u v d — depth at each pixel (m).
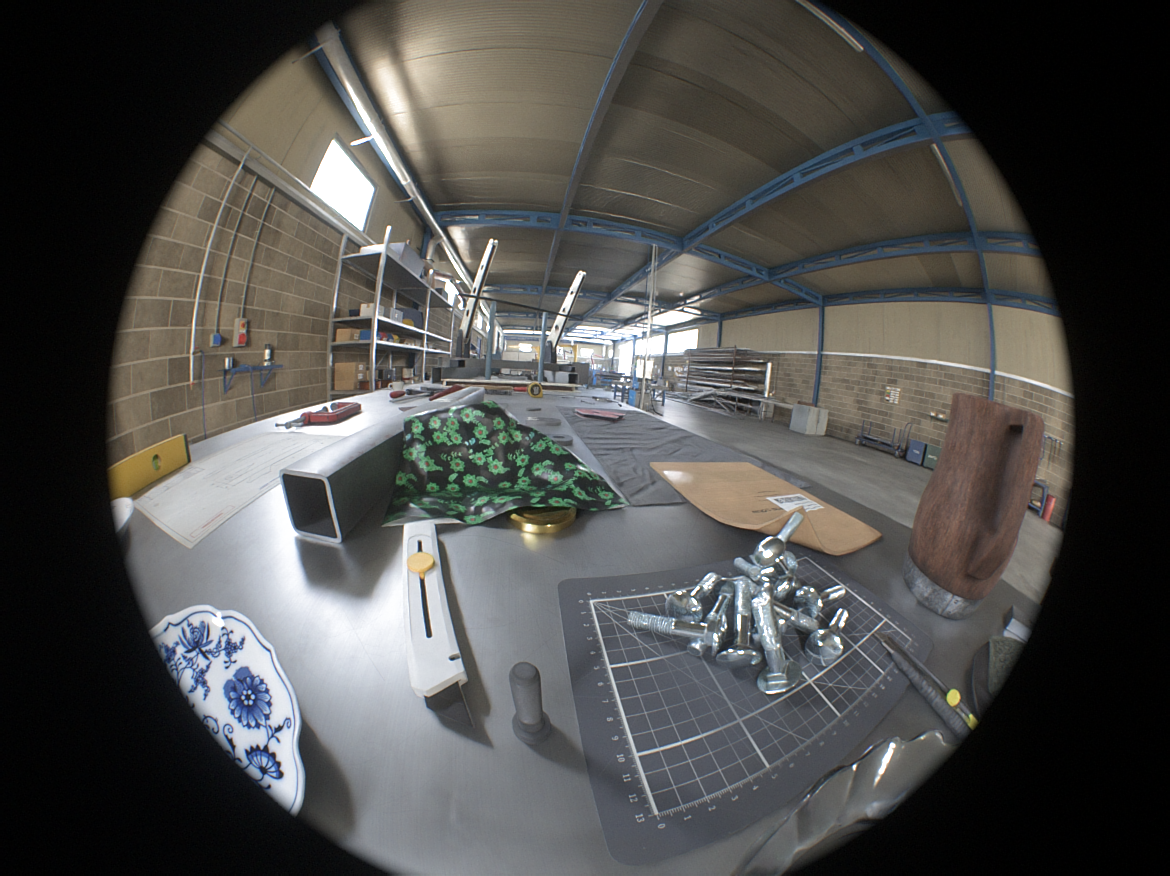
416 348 3.860
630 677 0.106
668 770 0.055
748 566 0.180
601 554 0.215
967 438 0.087
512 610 0.147
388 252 2.384
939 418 3.661
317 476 0.150
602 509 0.289
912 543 0.135
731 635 0.128
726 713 0.079
